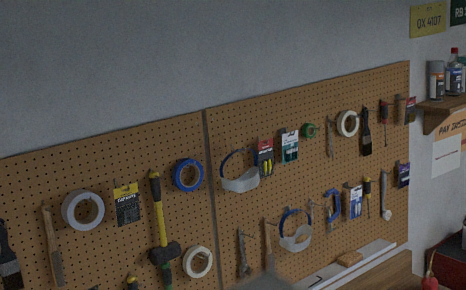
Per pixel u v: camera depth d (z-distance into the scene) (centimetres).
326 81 221.2
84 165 161.8
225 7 186.7
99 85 163.0
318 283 228.9
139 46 169.0
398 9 246.2
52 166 155.8
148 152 174.8
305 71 216.1
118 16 163.0
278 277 11.2
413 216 283.9
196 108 186.4
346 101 231.1
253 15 194.9
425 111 271.6
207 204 193.6
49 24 150.7
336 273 235.5
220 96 191.9
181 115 180.4
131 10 165.2
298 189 221.9
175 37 176.4
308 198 226.6
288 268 226.4
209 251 193.3
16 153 151.2
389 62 248.8
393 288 271.8
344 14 224.5
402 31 250.8
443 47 274.2
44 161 154.1
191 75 182.8
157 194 175.5
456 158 300.9
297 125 215.1
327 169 231.0
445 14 269.4
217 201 196.2
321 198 231.8
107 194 168.2
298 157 218.6
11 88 147.4
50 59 152.6
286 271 225.9
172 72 178.0
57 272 158.5
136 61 169.2
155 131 175.1
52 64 153.1
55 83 154.6
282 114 209.0
